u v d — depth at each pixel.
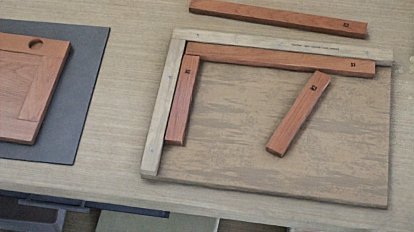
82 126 1.616
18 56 1.716
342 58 1.658
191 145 1.563
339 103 1.611
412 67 1.682
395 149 1.561
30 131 1.591
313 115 1.596
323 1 1.806
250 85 1.647
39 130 1.614
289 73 1.663
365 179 1.502
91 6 1.824
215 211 1.506
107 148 1.588
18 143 1.597
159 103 1.601
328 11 1.787
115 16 1.803
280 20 1.752
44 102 1.633
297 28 1.758
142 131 1.609
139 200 1.520
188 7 1.811
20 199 1.648
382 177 1.504
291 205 1.495
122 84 1.684
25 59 1.710
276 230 2.200
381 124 1.576
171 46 1.691
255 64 1.673
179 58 1.670
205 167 1.532
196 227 2.133
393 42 1.726
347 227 1.469
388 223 1.465
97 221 2.237
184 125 1.570
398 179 1.520
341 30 1.728
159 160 1.537
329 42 1.732
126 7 1.818
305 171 1.518
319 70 1.653
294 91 1.634
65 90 1.674
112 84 1.685
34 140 1.594
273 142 1.538
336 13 1.783
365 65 1.644
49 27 1.783
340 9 1.790
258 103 1.619
